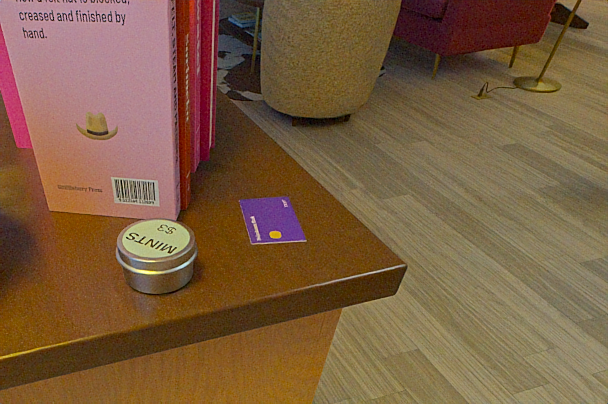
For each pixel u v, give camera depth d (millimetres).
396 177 2369
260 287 402
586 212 2116
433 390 1480
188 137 440
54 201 482
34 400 429
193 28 432
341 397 1471
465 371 1527
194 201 498
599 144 2546
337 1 2228
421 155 2517
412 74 3322
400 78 3277
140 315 383
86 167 446
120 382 446
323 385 1504
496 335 1629
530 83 3091
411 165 2447
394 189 2292
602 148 2515
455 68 3379
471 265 1887
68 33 363
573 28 3932
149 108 393
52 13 355
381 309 1731
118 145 423
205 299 393
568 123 2729
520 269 1863
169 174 434
